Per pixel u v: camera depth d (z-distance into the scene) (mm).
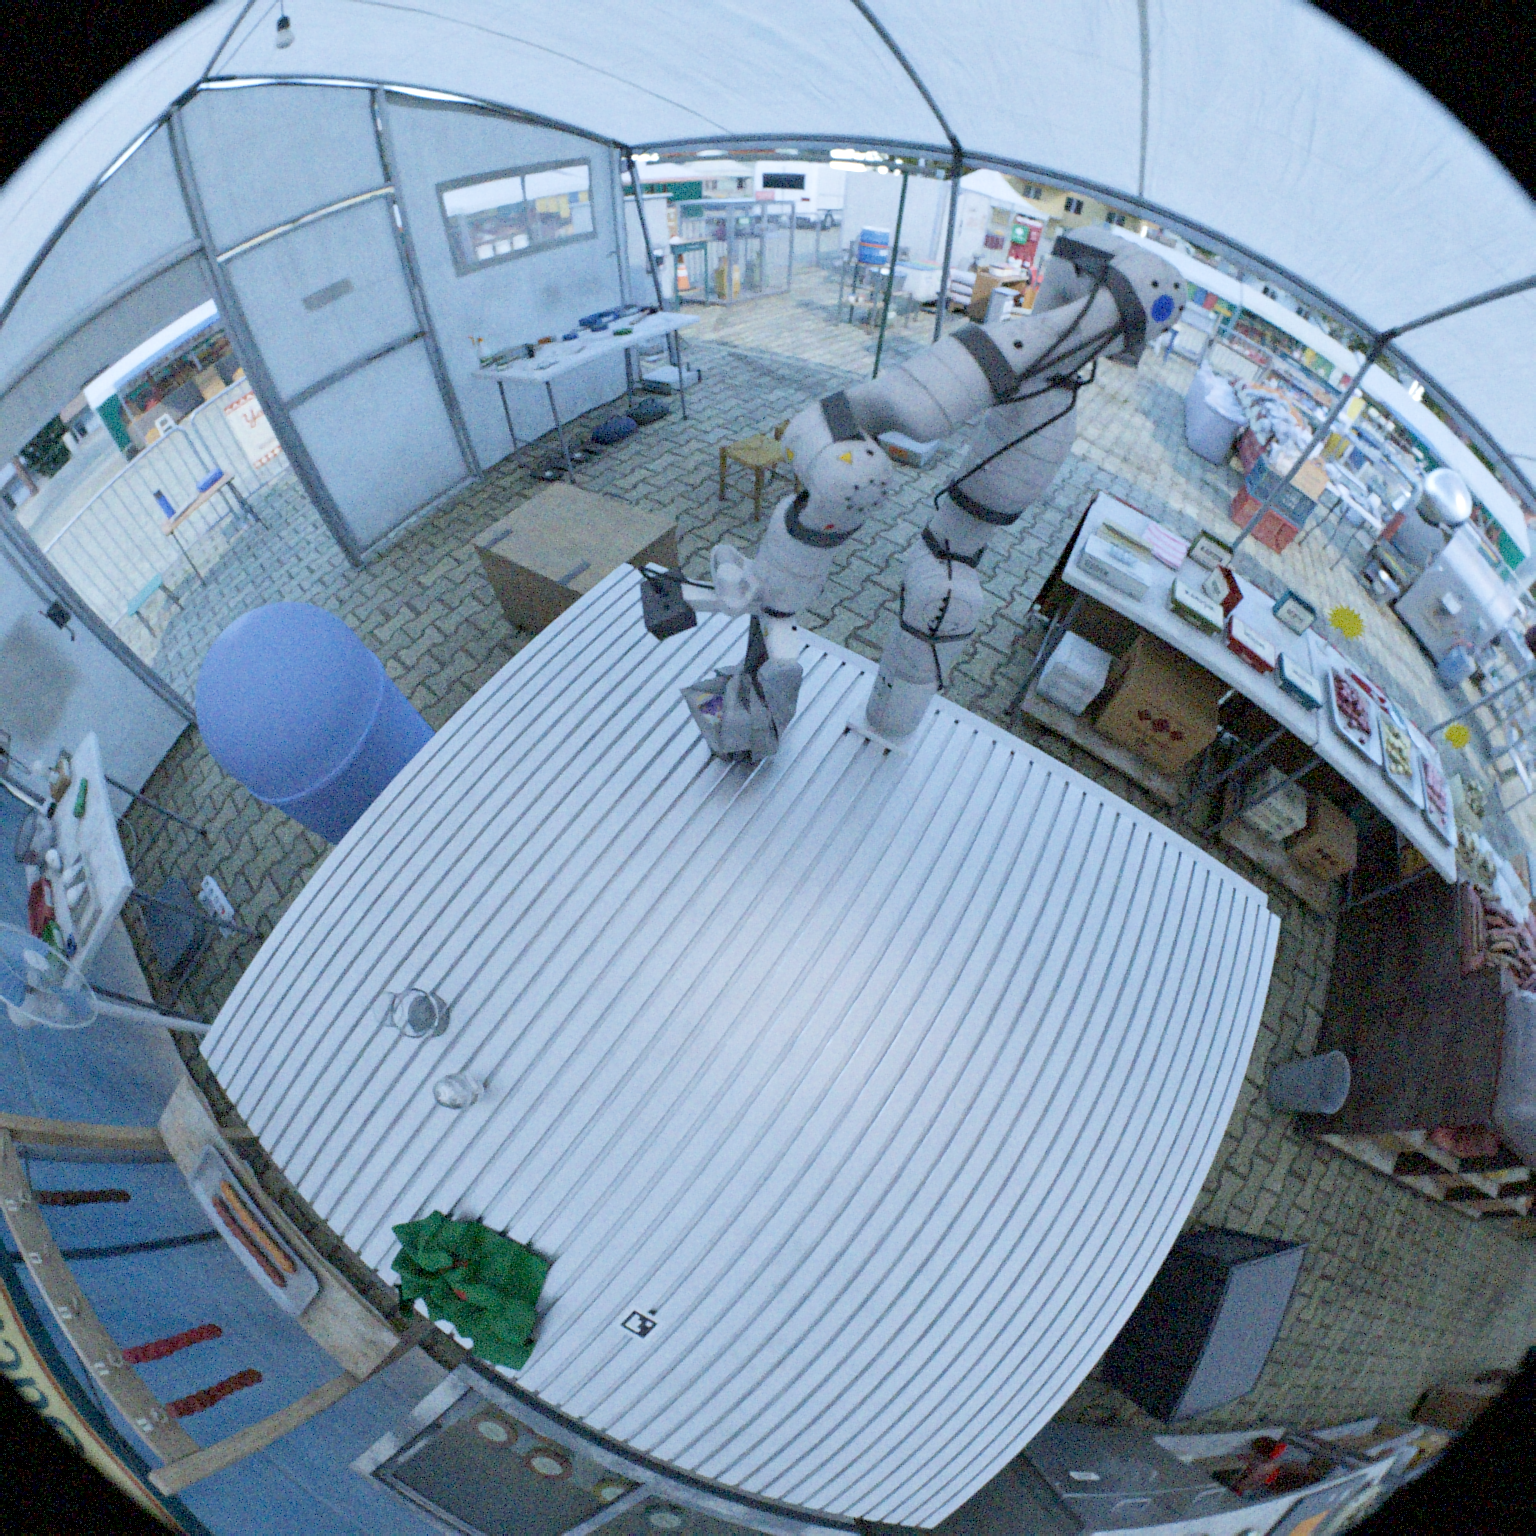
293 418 1577
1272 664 1174
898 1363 434
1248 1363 480
